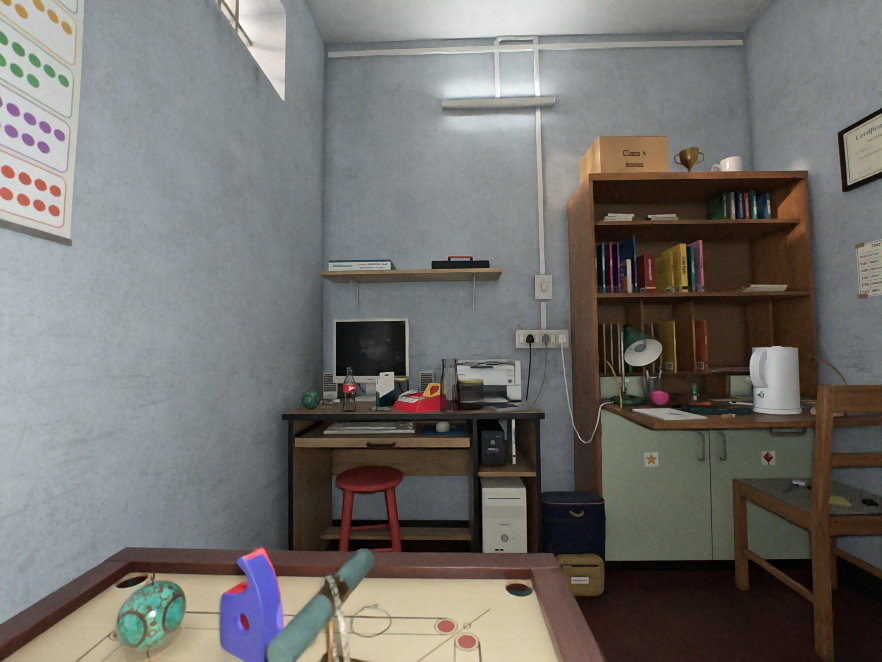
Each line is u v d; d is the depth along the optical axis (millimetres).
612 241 1970
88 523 702
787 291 1635
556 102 2047
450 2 1857
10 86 572
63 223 661
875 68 1387
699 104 2019
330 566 631
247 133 1288
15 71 578
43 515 622
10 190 577
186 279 984
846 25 1486
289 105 1631
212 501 1076
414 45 2089
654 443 1628
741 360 1933
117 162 776
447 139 2059
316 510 1737
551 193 2026
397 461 1948
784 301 1762
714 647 1214
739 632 1275
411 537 1762
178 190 956
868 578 1425
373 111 2081
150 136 864
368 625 518
